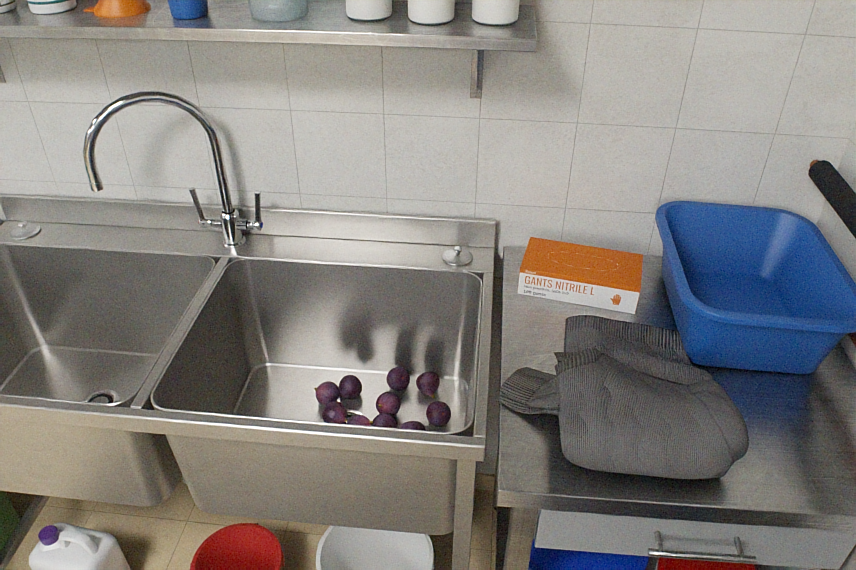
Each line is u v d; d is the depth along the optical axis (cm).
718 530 108.5
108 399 159.3
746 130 137.2
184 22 116.7
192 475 127.0
